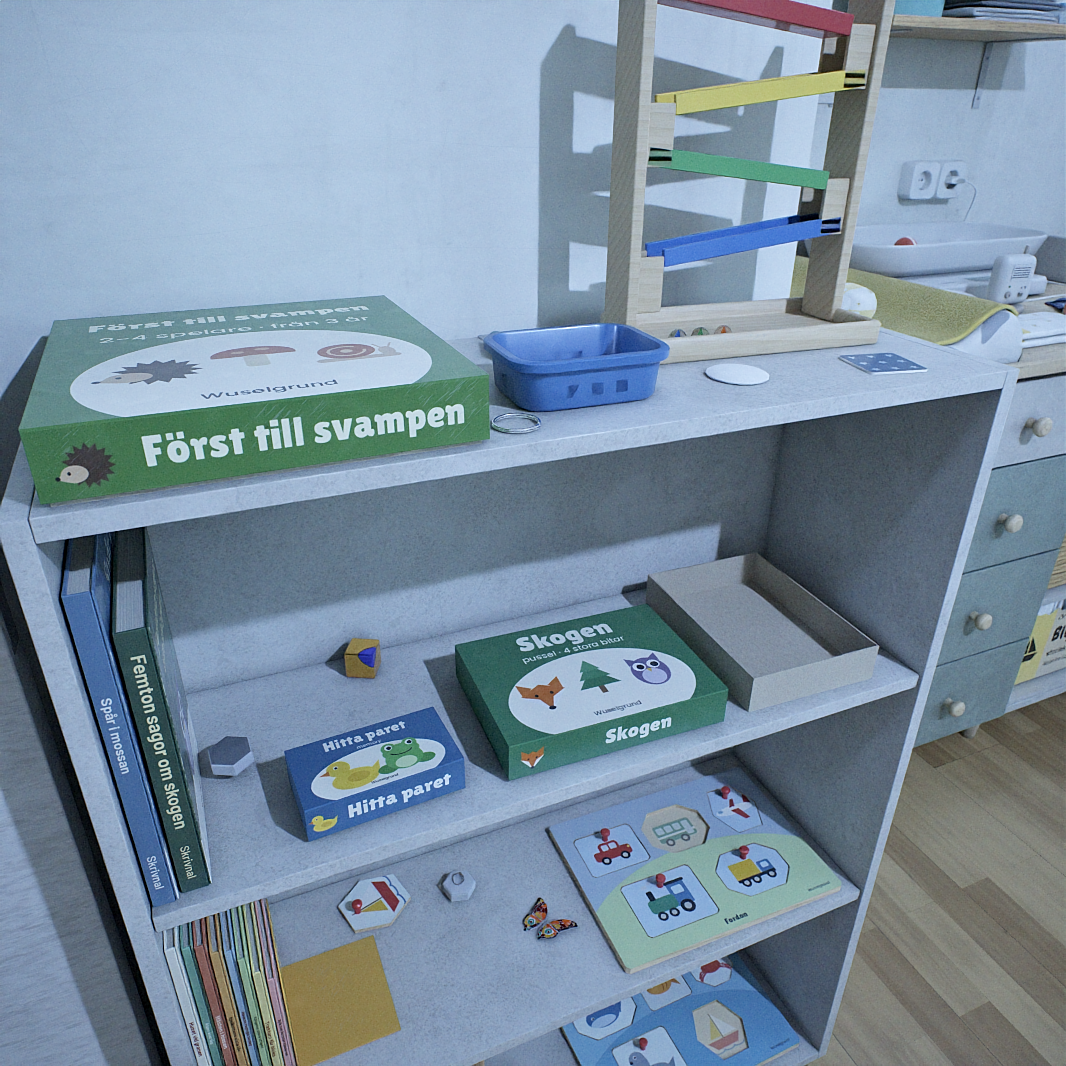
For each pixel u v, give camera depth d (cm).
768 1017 120.5
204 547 77.8
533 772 73.3
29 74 60.0
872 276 146.8
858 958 137.2
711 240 76.2
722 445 97.8
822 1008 114.4
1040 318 142.3
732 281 91.5
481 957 93.8
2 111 60.3
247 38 64.3
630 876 102.7
